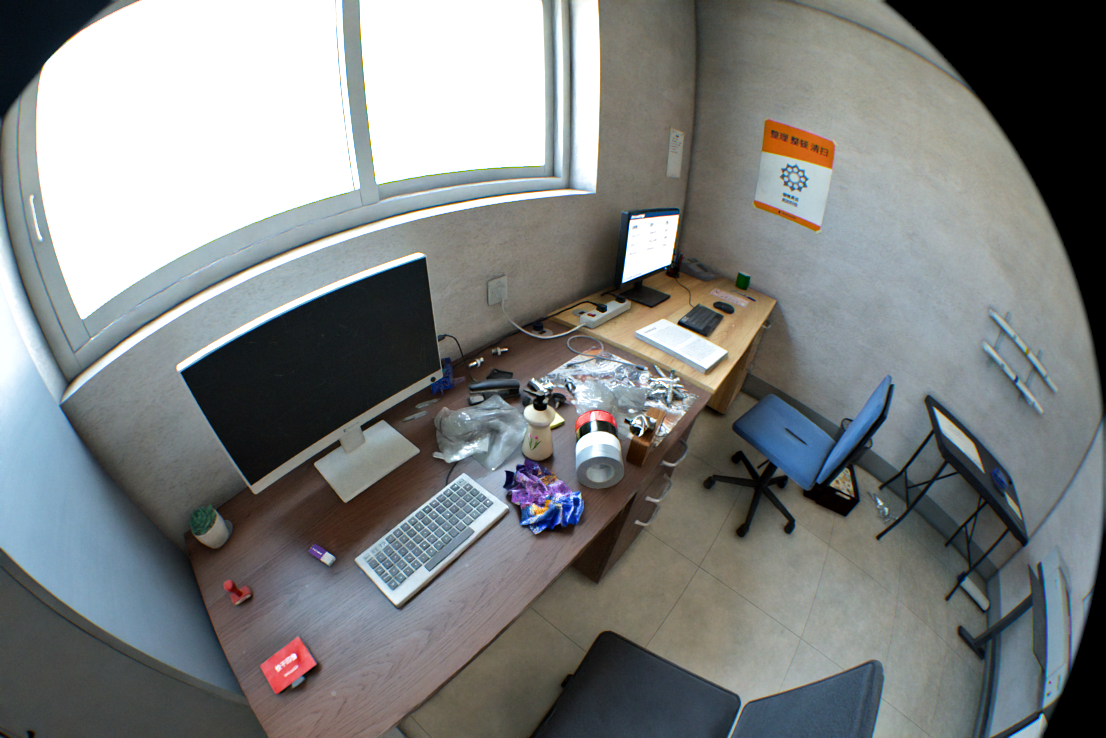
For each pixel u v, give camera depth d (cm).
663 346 119.3
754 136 116.1
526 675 118.3
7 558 13.7
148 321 55.5
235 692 53.5
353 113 60.3
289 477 86.0
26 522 19.4
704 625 125.0
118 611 33.6
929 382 110.9
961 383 90.4
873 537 139.4
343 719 49.5
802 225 131.7
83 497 37.7
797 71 65.1
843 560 134.0
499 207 96.6
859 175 84.9
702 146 142.5
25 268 21.6
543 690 114.3
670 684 73.8
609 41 71.0
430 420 98.1
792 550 142.4
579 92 91.7
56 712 18.7
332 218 76.5
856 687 34.0
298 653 55.7
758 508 160.4
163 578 55.9
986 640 59.4
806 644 111.1
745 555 143.8
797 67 62.9
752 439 130.2
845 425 173.4
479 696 113.6
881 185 77.7
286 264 65.5
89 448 47.1
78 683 23.6
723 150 135.6
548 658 122.2
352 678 54.6
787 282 159.8
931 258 76.1
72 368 43.4
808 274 146.5
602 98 90.2
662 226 132.9
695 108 126.6
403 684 54.3
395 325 75.0
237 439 60.6
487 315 120.2
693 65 101.8
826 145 88.2
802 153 102.7
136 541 52.1
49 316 32.9
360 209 80.2
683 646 120.5
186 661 44.6
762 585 133.0
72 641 22.9
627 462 86.1
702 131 135.2
